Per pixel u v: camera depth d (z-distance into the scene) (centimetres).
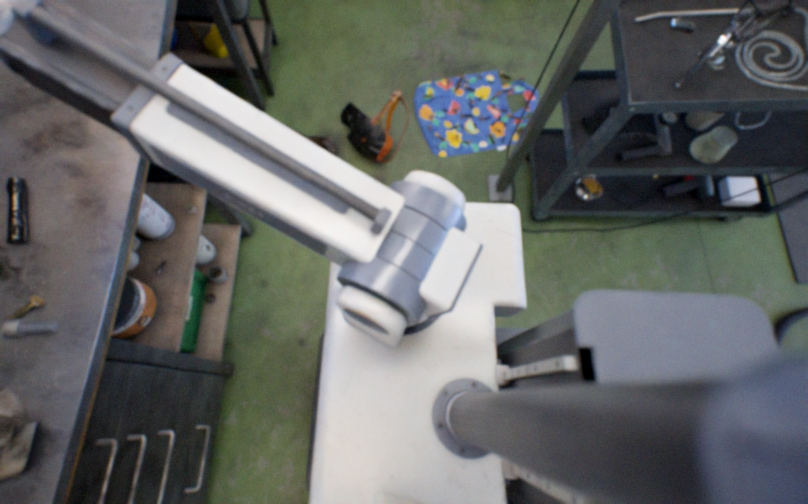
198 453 133.5
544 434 23.2
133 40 105.8
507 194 189.3
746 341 39.6
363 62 210.2
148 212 120.1
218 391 146.3
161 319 124.4
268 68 194.1
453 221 48.3
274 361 165.5
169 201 135.7
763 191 174.9
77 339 84.2
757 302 177.4
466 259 47.7
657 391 15.8
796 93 115.2
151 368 105.2
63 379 82.0
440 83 206.7
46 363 82.9
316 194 45.6
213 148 44.9
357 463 55.6
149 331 123.3
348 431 56.7
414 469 55.5
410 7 221.0
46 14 41.8
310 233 45.7
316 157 46.9
